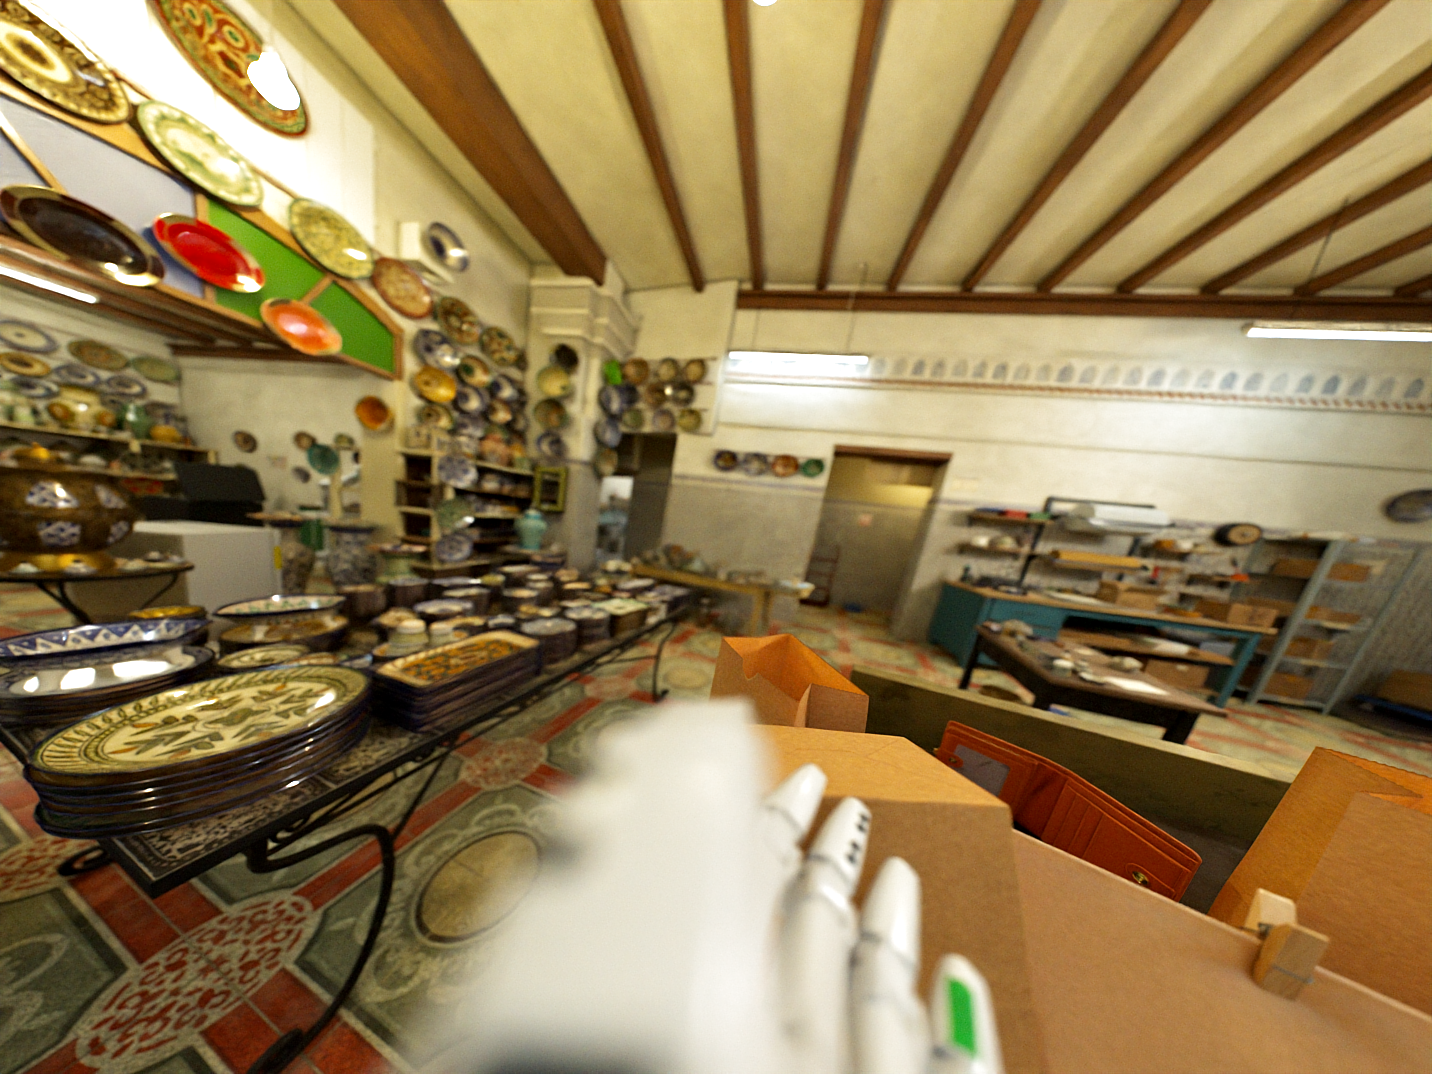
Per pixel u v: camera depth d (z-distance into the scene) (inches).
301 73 67.45
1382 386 102.98
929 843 5.39
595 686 76.02
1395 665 113.54
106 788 16.35
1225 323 106.73
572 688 74.18
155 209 56.69
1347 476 107.94
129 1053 23.03
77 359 151.35
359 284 82.83
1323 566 99.03
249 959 28.03
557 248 107.66
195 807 17.61
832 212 91.33
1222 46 57.37
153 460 162.10
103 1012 24.59
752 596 145.64
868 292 118.41
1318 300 100.37
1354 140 64.92
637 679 81.19
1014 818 15.07
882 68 64.63
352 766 23.02
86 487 47.67
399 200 86.75
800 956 2.77
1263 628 95.04
